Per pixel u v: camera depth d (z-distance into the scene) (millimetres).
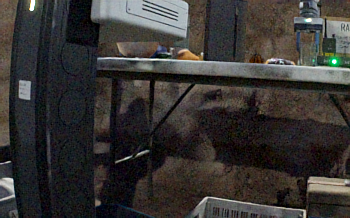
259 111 1969
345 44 1365
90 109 539
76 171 511
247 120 1966
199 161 1920
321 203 1176
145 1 575
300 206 1586
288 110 1932
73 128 504
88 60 525
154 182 1892
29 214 499
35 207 484
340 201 1149
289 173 1740
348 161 1739
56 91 469
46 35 458
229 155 1896
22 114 492
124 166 1999
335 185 1240
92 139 546
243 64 938
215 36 1044
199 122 2065
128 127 2172
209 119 2053
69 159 497
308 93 1959
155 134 2109
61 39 468
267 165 1800
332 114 1873
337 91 892
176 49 1421
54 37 455
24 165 495
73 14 485
